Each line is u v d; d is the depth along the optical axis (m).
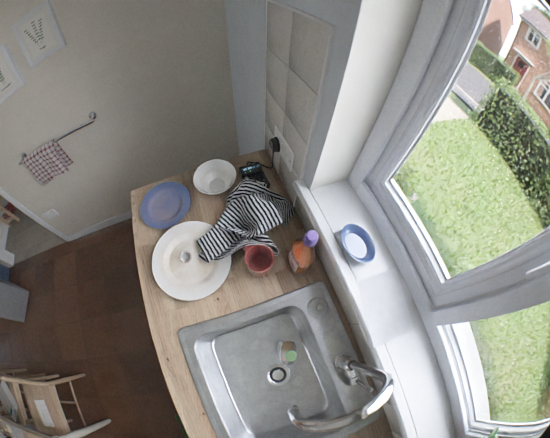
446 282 0.395
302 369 0.693
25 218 1.798
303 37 0.359
